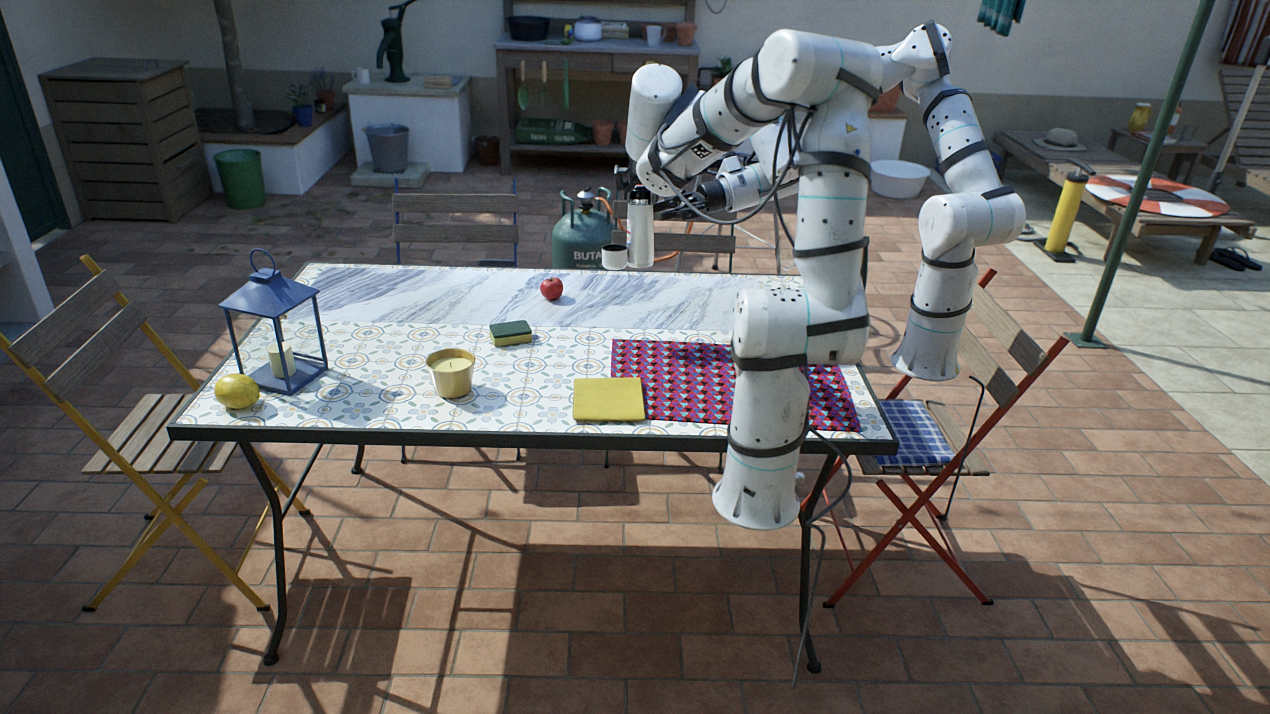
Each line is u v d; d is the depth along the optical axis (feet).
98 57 15.105
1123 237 11.231
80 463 8.815
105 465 6.445
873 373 11.081
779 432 4.377
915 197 17.842
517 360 6.253
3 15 12.916
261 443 9.237
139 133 14.194
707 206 6.256
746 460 4.521
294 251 14.076
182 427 5.349
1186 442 9.880
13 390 10.016
